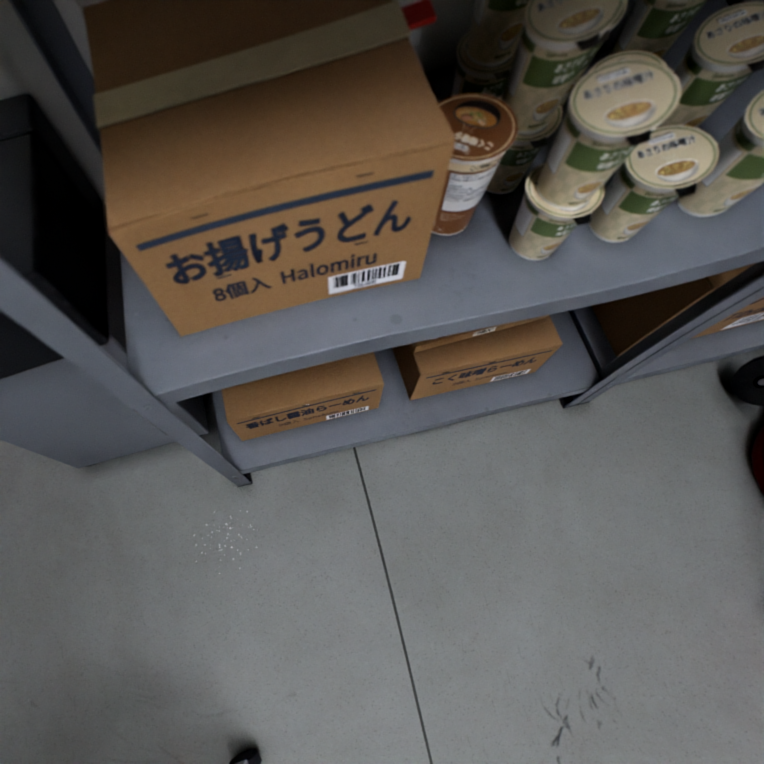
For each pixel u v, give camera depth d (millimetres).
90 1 402
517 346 697
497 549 845
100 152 502
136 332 459
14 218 396
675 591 780
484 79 418
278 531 908
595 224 420
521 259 429
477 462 895
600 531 827
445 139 275
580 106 297
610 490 844
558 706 755
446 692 789
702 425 854
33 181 408
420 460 910
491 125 346
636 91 293
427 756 762
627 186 370
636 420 874
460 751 757
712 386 872
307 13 325
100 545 945
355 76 301
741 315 724
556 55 323
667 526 812
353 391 714
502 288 423
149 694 851
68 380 595
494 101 353
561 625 792
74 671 879
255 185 283
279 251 356
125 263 488
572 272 419
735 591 768
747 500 806
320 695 815
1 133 432
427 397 819
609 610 787
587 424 885
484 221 447
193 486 954
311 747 791
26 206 398
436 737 769
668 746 719
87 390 638
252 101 307
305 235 343
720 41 381
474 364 704
